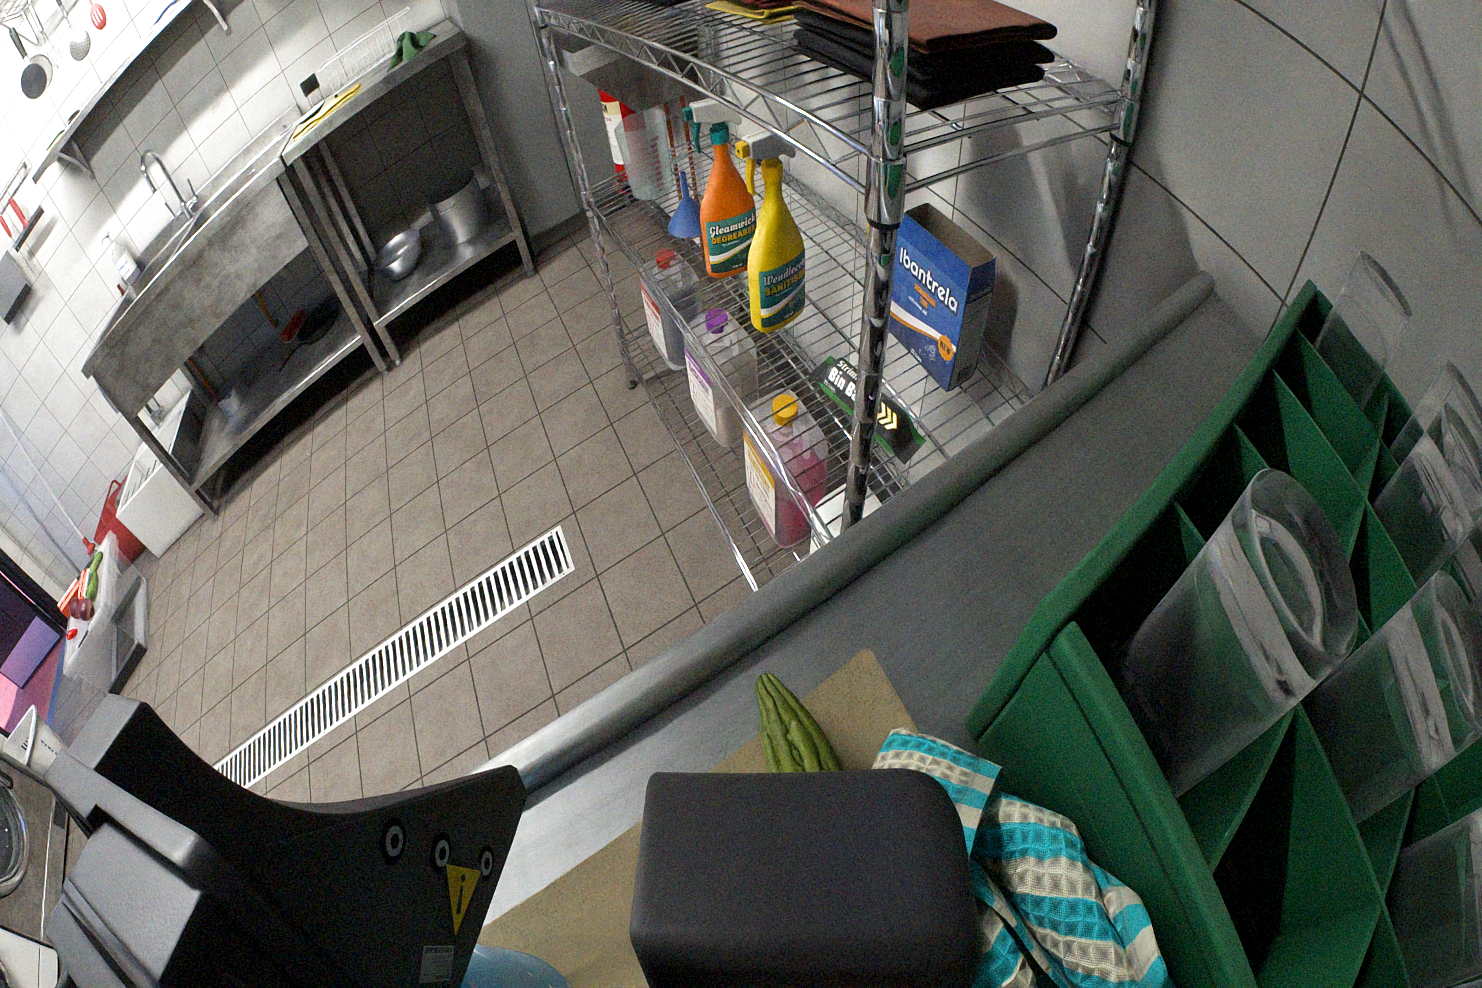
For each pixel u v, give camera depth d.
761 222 0.727
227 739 1.488
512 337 1.996
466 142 2.179
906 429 0.653
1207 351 0.298
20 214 1.105
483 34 1.550
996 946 0.153
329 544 1.749
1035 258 0.585
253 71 1.506
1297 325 0.187
